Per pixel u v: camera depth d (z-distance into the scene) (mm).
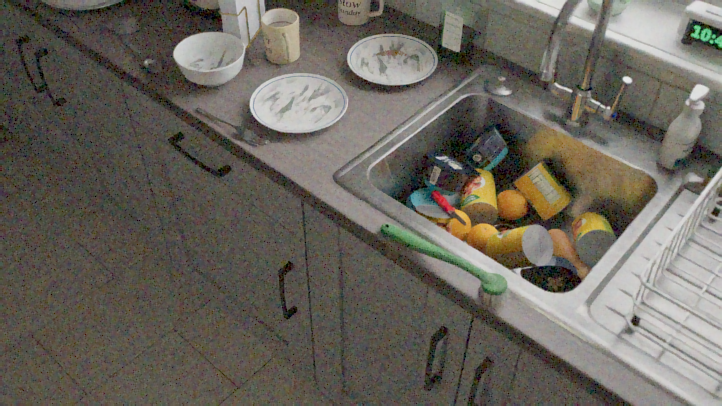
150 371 2035
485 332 1157
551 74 1158
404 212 1231
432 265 1149
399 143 1366
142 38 1629
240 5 1523
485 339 1169
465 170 1439
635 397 982
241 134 1369
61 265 2314
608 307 1095
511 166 1530
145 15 1702
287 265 1517
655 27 1375
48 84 1993
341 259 1380
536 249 1272
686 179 1298
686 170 1316
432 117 1423
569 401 1101
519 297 1101
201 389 1995
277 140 1372
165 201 1855
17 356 2067
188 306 2200
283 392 1990
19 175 2623
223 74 1443
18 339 2109
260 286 1748
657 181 1294
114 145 1923
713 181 1118
